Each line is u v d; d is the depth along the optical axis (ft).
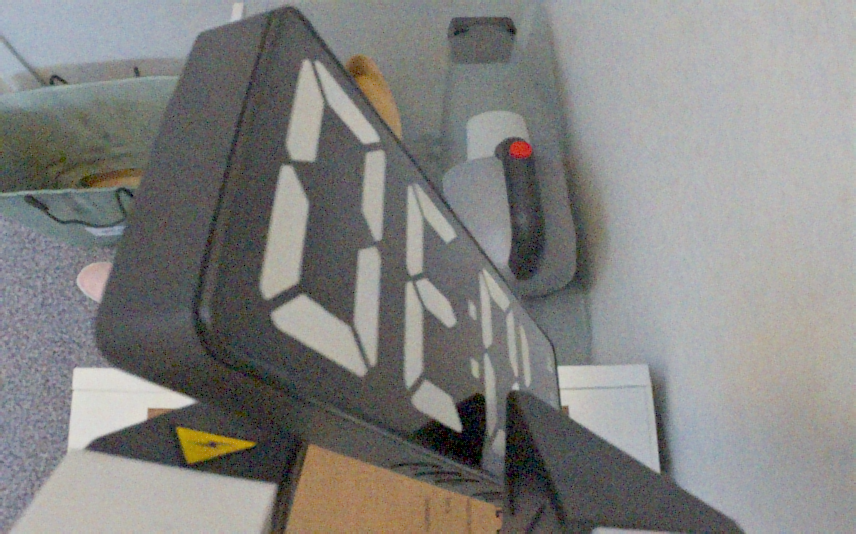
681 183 1.369
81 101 3.448
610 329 1.906
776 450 0.975
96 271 3.840
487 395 0.439
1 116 3.424
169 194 0.233
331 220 0.287
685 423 1.346
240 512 0.220
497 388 0.465
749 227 1.081
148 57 3.411
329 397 0.246
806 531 0.869
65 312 3.917
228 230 0.213
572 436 0.383
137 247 0.222
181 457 0.281
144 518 0.209
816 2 0.833
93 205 3.284
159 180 0.241
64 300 3.946
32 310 3.916
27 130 3.616
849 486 0.782
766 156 1.014
